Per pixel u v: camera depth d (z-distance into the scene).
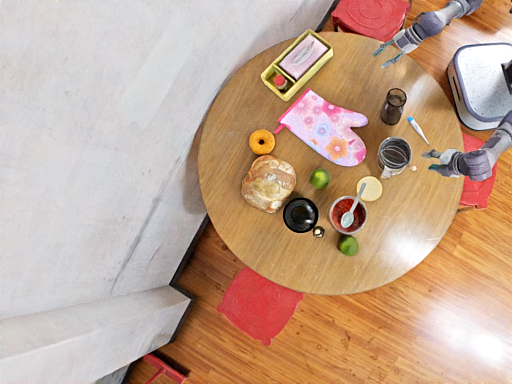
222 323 2.355
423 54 2.354
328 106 1.580
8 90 0.699
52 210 1.052
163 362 2.276
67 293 1.319
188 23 1.209
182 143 1.631
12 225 0.905
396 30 1.987
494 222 2.241
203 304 2.374
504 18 2.318
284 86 1.587
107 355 1.516
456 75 2.079
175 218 1.951
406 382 2.222
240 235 1.599
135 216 1.564
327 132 1.569
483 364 2.181
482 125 2.108
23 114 0.780
